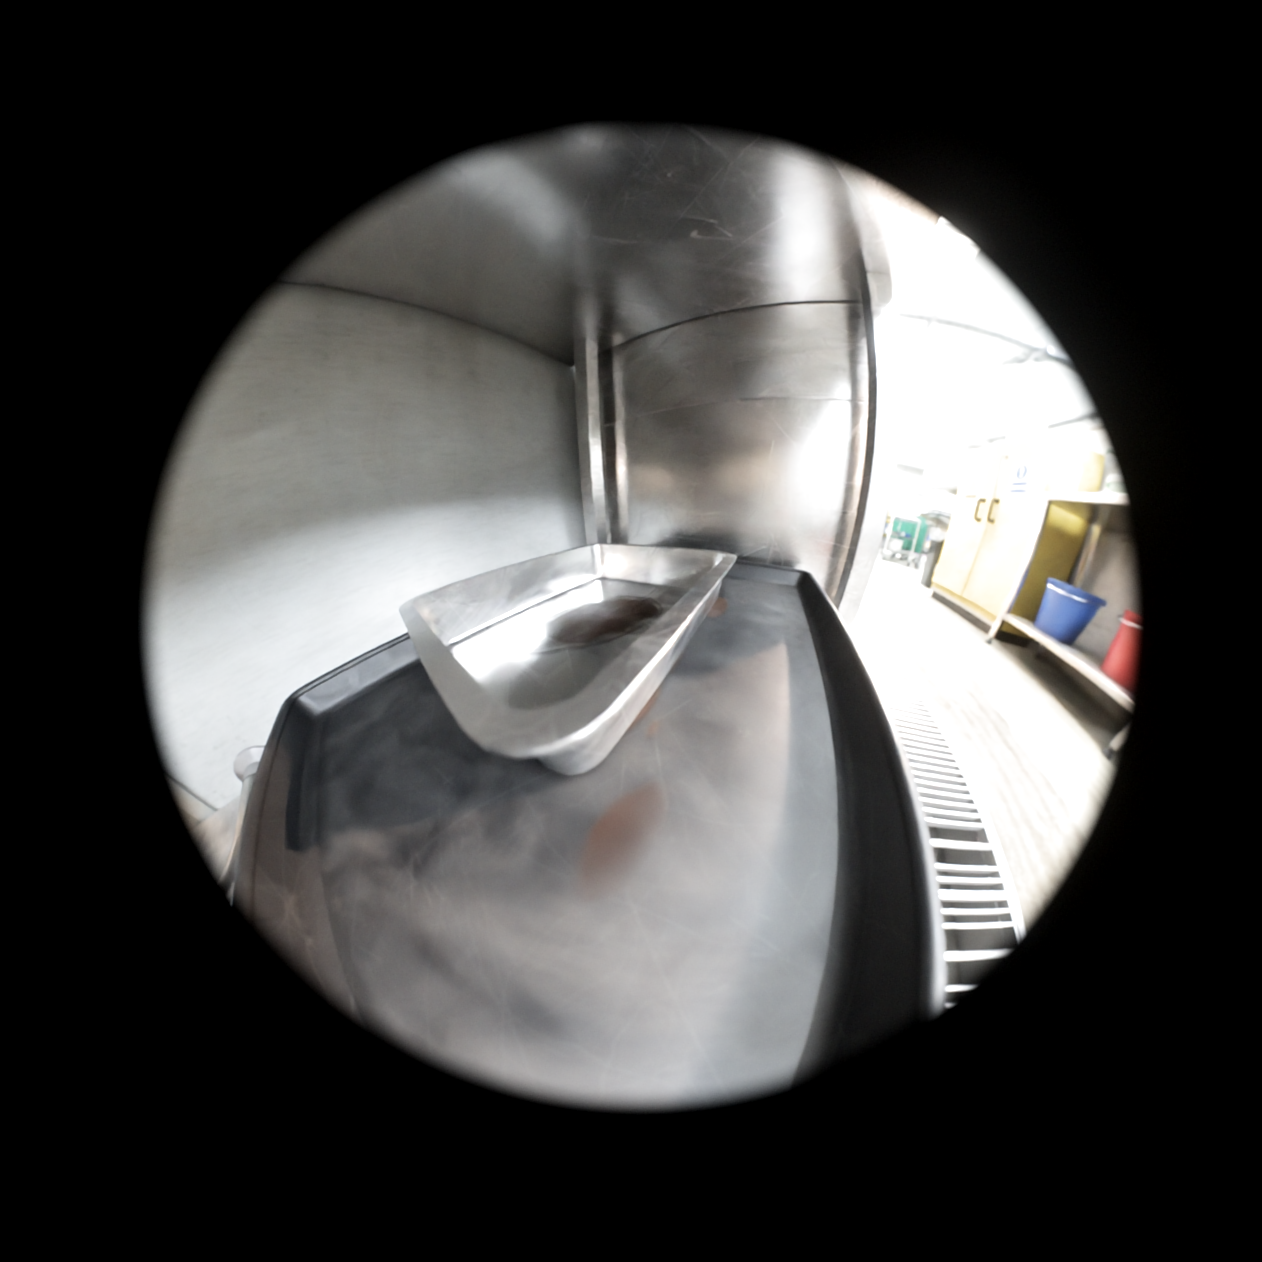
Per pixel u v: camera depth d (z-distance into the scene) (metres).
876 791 0.058
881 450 0.186
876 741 0.075
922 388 1.197
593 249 0.099
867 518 0.239
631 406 0.392
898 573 1.815
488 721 0.055
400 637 0.166
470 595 0.218
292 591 0.121
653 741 0.116
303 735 0.066
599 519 0.503
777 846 0.061
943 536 2.727
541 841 0.067
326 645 0.168
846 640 0.147
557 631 0.225
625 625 0.234
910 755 0.284
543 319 0.219
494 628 0.236
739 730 0.119
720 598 0.301
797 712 0.124
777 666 0.168
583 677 0.163
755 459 0.338
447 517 0.305
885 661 0.560
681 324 0.256
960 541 0.778
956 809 0.146
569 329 0.259
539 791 0.088
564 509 0.539
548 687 0.152
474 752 0.103
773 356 0.229
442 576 0.324
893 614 0.874
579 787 0.092
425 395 0.194
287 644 0.118
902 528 2.703
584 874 0.057
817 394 0.230
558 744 0.051
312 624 0.149
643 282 0.162
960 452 1.965
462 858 0.053
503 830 0.069
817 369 0.207
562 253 0.098
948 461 2.563
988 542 0.543
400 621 0.270
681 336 0.271
